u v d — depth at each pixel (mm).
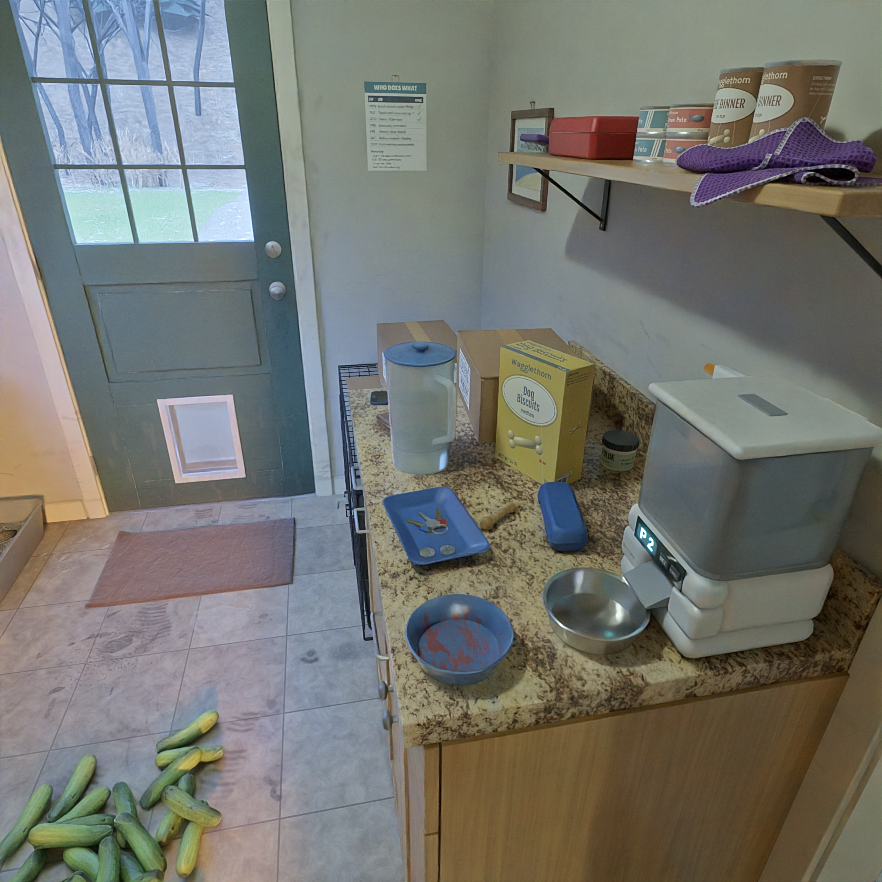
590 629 802
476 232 2379
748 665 755
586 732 736
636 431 1283
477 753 712
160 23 1905
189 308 2298
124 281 2207
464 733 701
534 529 1008
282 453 2641
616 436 1188
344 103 2091
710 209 1017
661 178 731
